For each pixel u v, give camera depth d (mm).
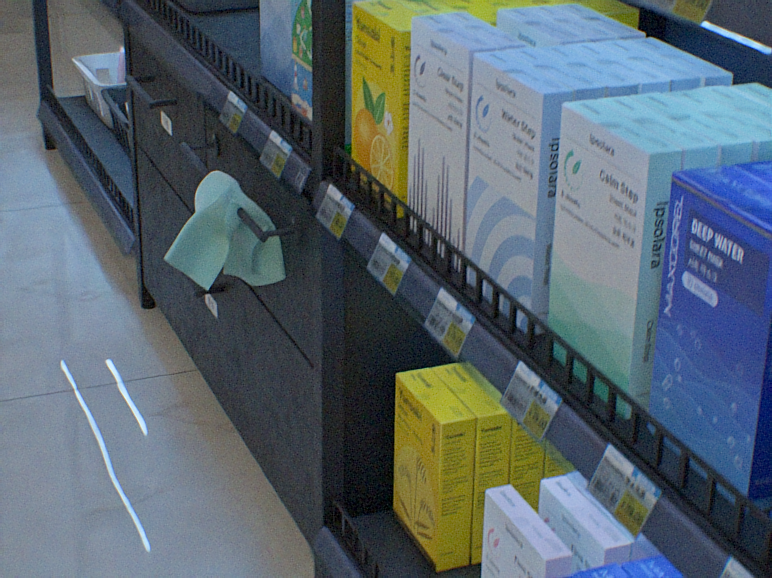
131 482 2027
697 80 1176
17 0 4616
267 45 1825
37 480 2028
